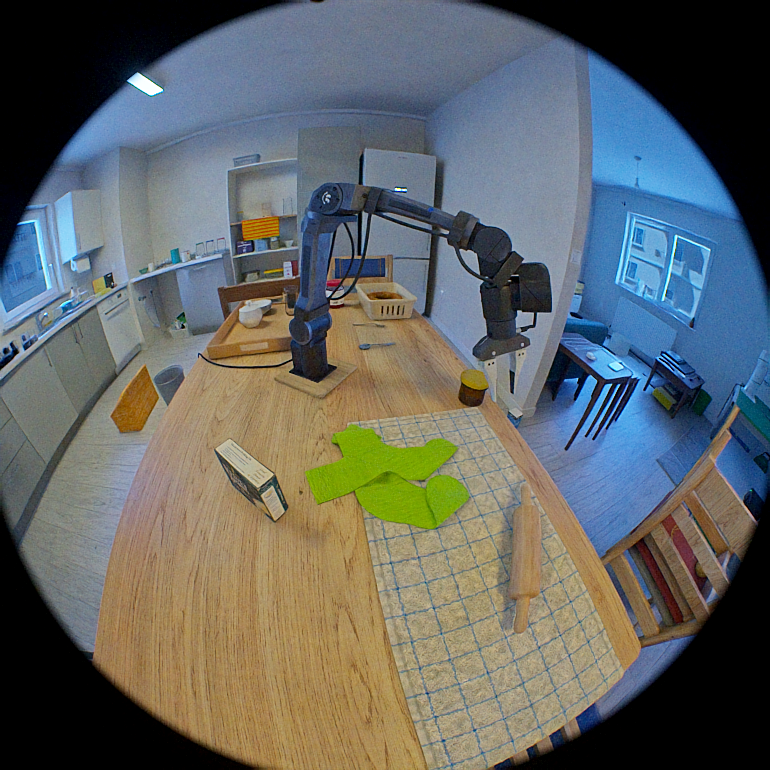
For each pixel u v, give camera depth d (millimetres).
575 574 255
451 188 2026
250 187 2226
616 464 1287
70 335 1121
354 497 391
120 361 1924
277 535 326
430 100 1552
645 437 1464
